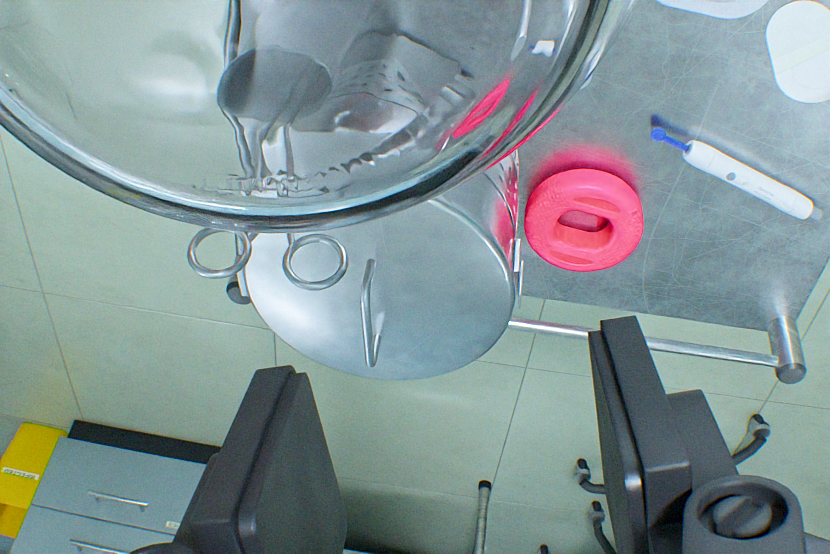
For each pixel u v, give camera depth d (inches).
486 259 19.98
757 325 27.95
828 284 70.60
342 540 5.43
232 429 4.58
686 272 26.76
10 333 89.65
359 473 98.94
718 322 28.08
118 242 77.80
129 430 99.16
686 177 24.29
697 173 24.14
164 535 87.85
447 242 19.69
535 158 24.55
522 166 24.81
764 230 25.19
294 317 22.02
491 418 88.73
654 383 4.20
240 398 91.81
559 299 28.27
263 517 4.05
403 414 90.08
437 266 20.13
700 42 21.31
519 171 24.94
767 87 21.89
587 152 24.17
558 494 97.10
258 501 4.02
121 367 90.94
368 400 89.17
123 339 87.56
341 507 5.55
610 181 24.05
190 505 4.55
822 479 89.91
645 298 27.75
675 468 3.59
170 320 84.45
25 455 97.96
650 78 22.26
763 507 3.38
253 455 4.30
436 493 99.86
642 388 4.19
